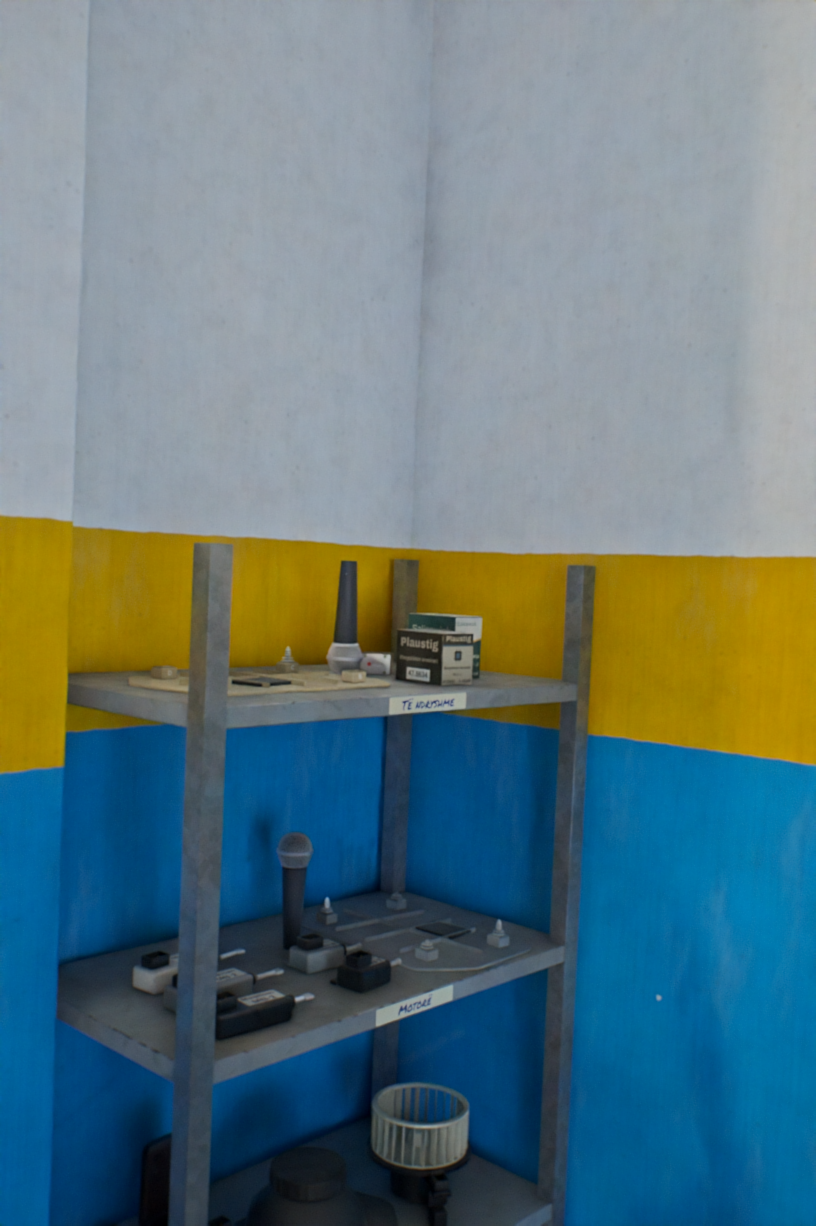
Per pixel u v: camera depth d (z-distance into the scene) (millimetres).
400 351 1973
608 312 1745
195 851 1234
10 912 1275
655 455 1689
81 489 1556
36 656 1281
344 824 1938
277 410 1789
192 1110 1242
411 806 2012
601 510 1751
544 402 1824
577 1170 1774
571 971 1732
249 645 1774
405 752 1962
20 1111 1297
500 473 1883
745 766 1591
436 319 1979
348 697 1385
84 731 1579
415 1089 1818
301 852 1628
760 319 1580
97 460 1571
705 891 1631
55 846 1310
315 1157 1571
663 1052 1674
